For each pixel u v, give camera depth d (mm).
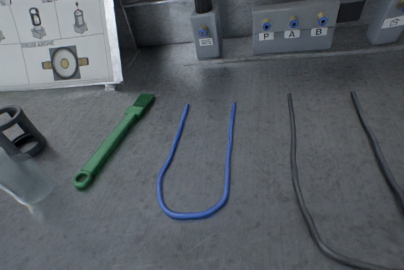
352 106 368
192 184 321
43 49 545
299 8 434
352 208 264
